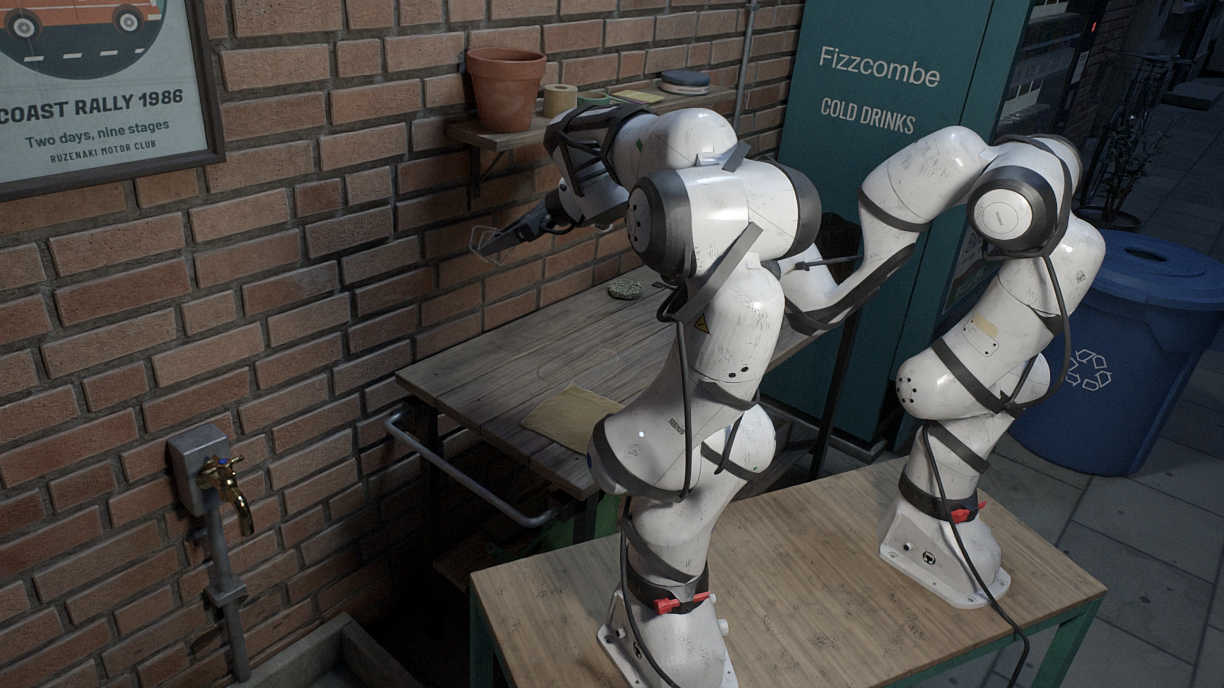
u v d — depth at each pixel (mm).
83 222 1197
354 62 1431
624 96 1936
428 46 1538
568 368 1716
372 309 1663
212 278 1371
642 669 1127
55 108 1101
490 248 1418
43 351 1211
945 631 1250
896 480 1578
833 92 2459
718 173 852
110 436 1336
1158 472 2885
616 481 991
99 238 1213
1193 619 2269
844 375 2310
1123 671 2090
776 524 1440
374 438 1794
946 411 1210
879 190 1174
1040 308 1099
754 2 2294
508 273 1943
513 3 1657
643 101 1913
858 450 2806
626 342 1835
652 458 977
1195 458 2980
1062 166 1040
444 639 2027
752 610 1259
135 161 1201
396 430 1601
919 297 2485
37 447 1255
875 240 1212
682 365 876
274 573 1712
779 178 874
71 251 1190
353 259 1583
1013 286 1113
